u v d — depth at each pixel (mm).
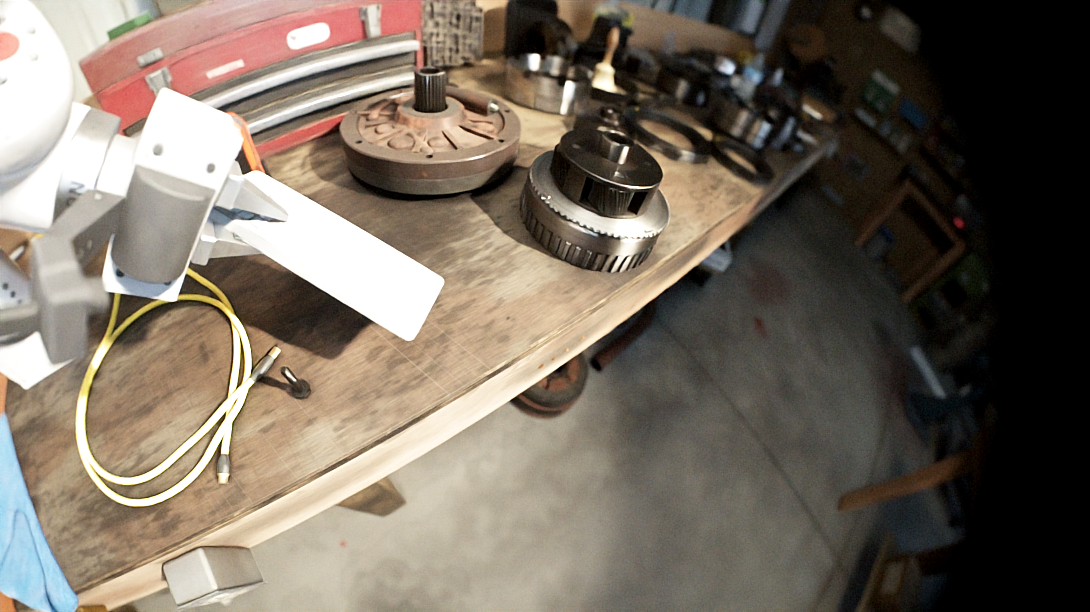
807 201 2270
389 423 293
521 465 1147
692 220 452
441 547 1005
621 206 336
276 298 360
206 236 201
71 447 254
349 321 345
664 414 1236
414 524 1042
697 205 475
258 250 242
